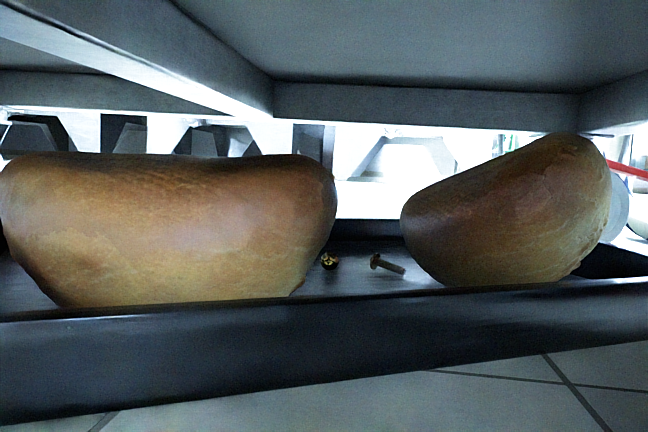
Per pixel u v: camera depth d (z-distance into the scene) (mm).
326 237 231
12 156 4145
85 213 189
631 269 373
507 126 645
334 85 664
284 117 676
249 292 205
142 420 178
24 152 4862
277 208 201
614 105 533
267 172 206
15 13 213
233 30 420
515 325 252
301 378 207
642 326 292
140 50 310
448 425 187
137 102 697
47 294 208
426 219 309
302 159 225
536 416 198
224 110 596
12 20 225
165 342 183
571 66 480
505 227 256
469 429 185
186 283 193
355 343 215
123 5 287
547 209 247
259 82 594
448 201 295
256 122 2871
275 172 208
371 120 663
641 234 813
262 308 198
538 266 263
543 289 258
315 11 354
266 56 518
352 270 386
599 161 252
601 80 538
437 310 231
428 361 232
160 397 185
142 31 311
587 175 246
